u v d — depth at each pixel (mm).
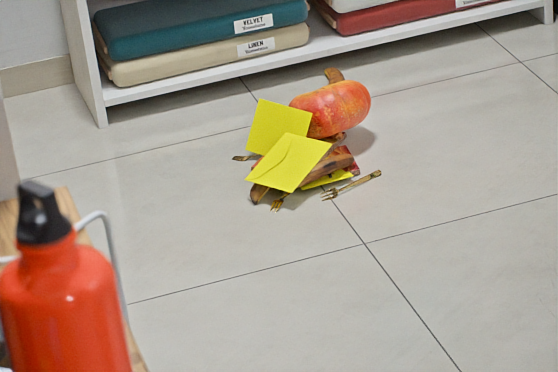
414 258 3103
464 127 3555
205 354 2897
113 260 1538
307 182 3345
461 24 3911
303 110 3439
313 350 2871
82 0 3603
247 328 2955
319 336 2907
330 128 3437
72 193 3485
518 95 3663
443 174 3380
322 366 2825
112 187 3489
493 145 3467
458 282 3013
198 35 3754
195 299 3060
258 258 3166
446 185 3338
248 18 3772
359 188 3366
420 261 3091
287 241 3210
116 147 3654
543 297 2938
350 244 3174
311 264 3125
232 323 2975
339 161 3369
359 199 3326
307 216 3288
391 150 3498
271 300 3028
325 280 3069
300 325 2945
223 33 3769
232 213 3333
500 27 4000
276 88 3833
